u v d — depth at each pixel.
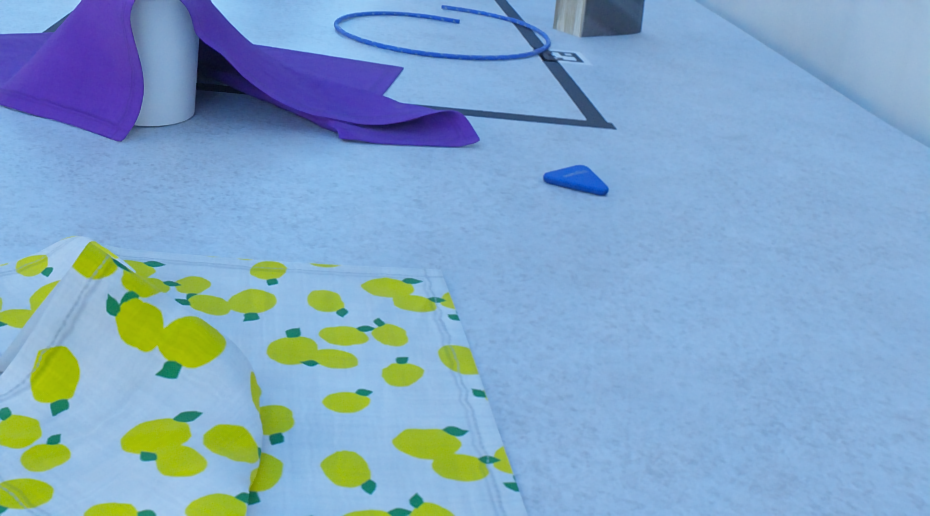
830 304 0.374
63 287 0.340
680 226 0.475
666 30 0.981
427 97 0.712
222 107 0.679
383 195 0.528
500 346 0.369
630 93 0.732
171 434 0.306
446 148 0.603
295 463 0.300
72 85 0.643
